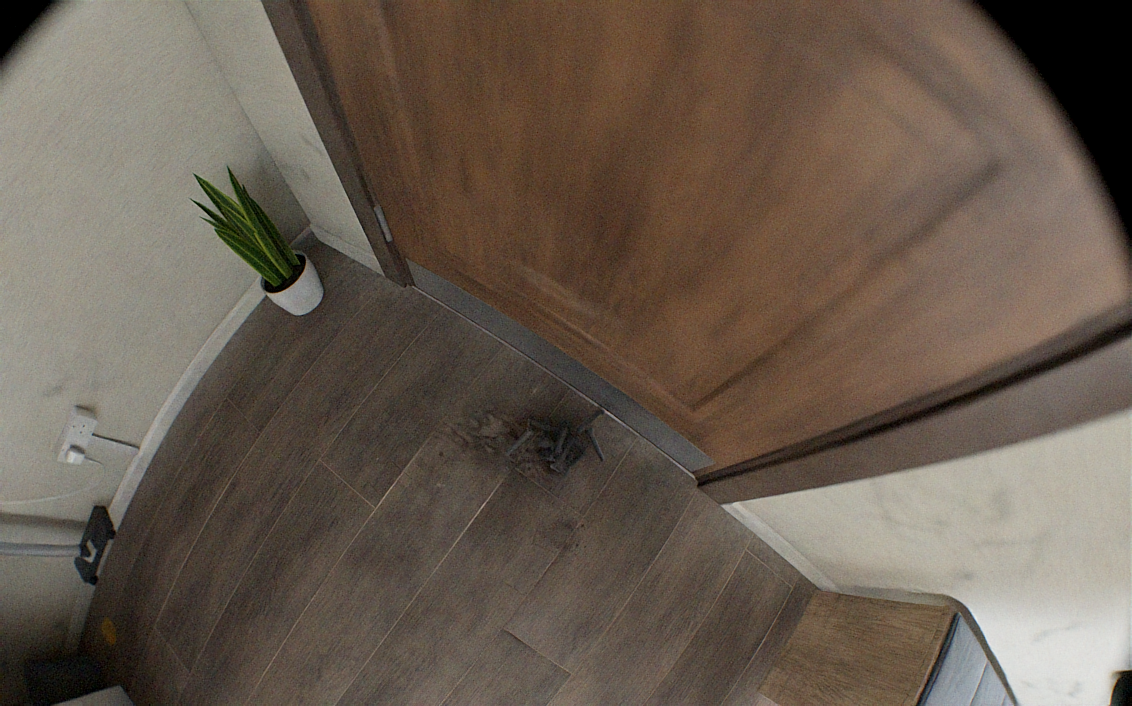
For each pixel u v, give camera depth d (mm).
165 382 785
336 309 921
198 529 813
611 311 528
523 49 220
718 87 171
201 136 454
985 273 121
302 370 889
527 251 521
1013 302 110
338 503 830
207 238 655
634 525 824
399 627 782
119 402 664
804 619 760
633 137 260
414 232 663
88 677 640
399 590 797
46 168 198
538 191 395
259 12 222
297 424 864
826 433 417
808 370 359
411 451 852
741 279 327
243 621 774
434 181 480
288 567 802
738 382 465
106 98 213
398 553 812
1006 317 123
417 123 379
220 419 867
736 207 260
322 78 338
